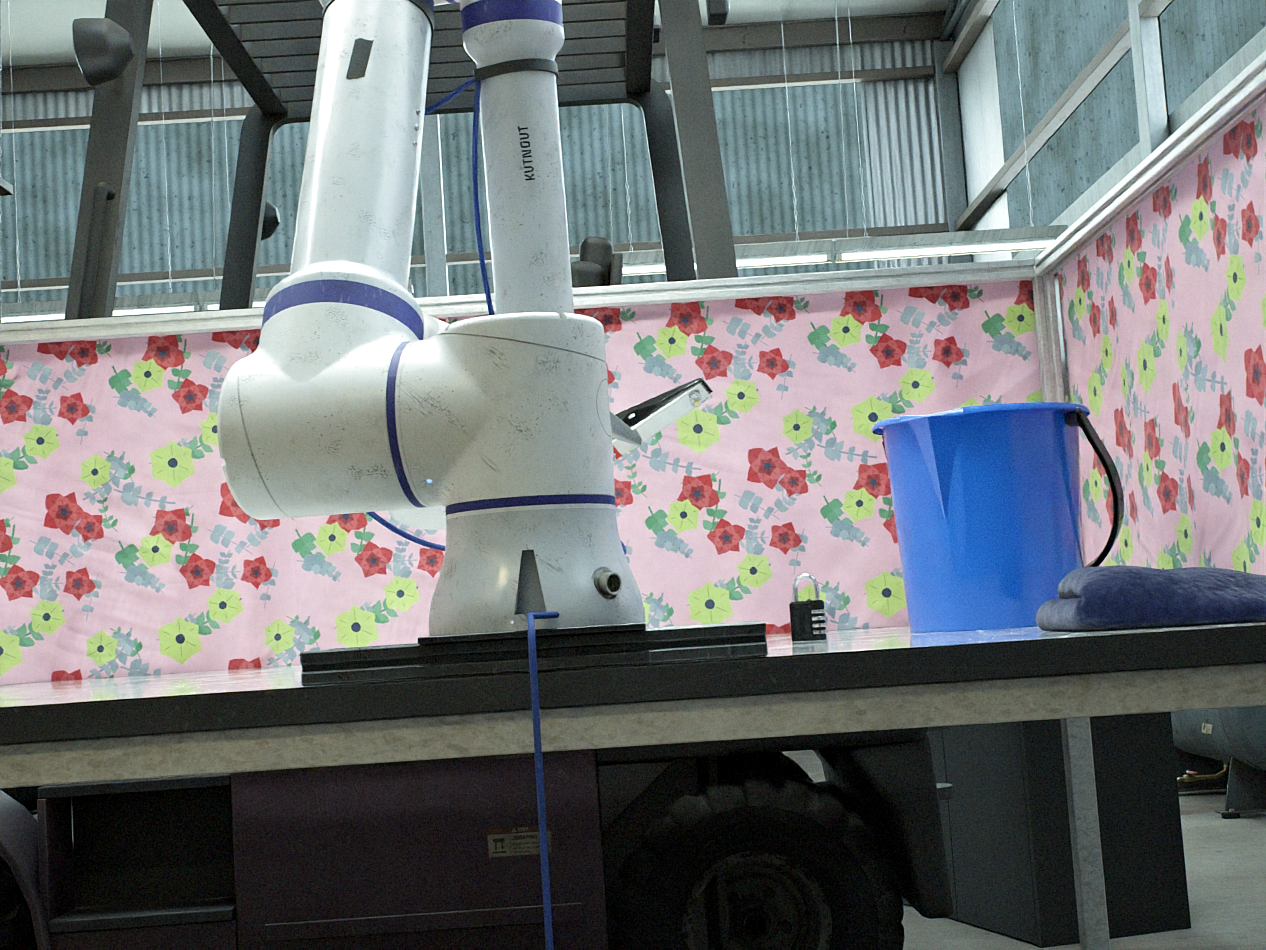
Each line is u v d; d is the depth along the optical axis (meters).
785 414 2.844
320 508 1.619
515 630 1.499
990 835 4.149
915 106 12.799
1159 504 2.364
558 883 2.957
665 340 2.849
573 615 1.506
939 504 2.103
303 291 1.638
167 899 3.087
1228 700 1.506
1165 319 2.315
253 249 4.155
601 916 2.953
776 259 9.267
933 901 2.964
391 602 2.811
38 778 1.501
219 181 12.711
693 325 2.857
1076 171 9.767
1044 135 10.144
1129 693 1.507
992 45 11.578
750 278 2.817
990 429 2.080
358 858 2.958
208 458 2.835
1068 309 2.782
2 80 12.756
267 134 4.181
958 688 1.507
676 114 3.109
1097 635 1.502
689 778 3.034
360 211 1.704
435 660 1.517
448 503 1.578
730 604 2.809
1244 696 1.506
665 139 4.187
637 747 2.974
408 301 1.674
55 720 1.496
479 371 1.547
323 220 1.701
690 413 2.844
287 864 2.956
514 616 1.500
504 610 1.502
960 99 12.646
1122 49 8.622
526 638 1.514
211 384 2.845
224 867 3.093
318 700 1.497
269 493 1.603
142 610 2.815
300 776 2.970
